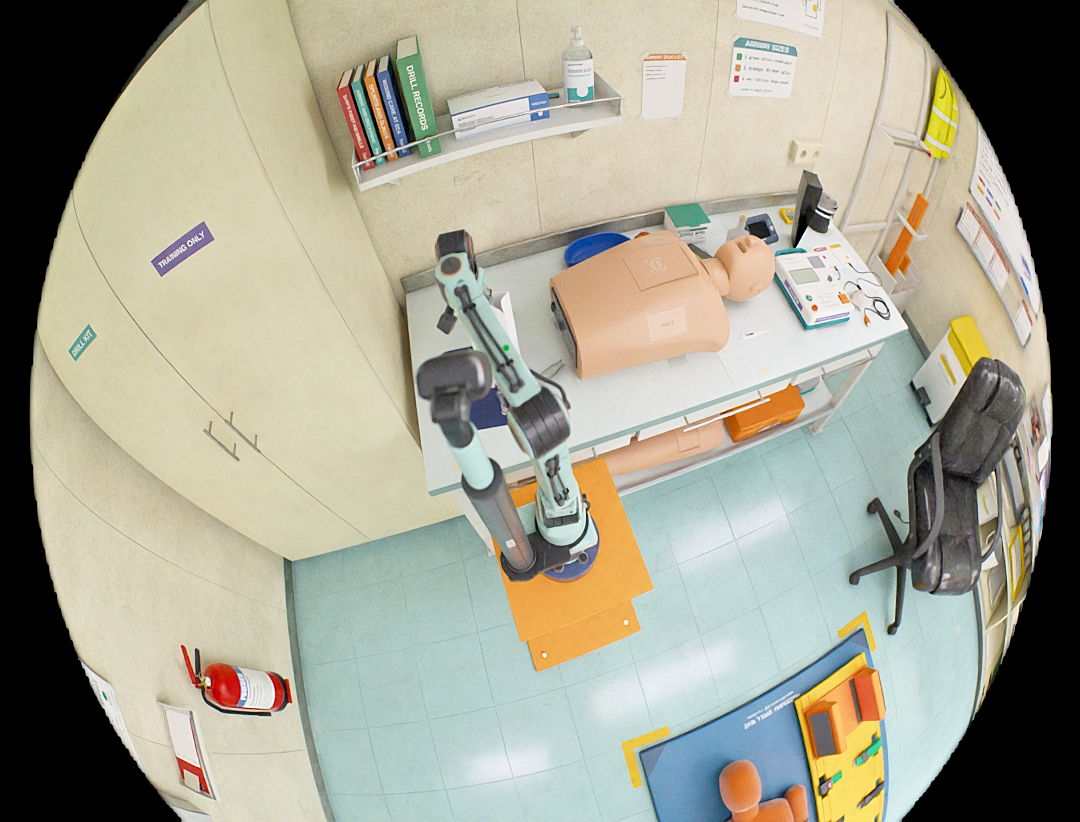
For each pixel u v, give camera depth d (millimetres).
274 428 1039
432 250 1365
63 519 502
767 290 1333
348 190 1068
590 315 1102
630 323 1087
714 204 1484
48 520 393
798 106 1172
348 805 1320
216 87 386
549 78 1002
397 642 1686
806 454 1906
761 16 872
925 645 1334
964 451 1089
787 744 1291
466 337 1334
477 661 1635
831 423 1964
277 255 674
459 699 1564
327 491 1373
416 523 1778
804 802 1067
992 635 1052
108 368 640
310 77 790
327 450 1191
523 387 525
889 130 1222
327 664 1642
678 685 1517
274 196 591
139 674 656
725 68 1041
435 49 855
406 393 1316
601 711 1504
